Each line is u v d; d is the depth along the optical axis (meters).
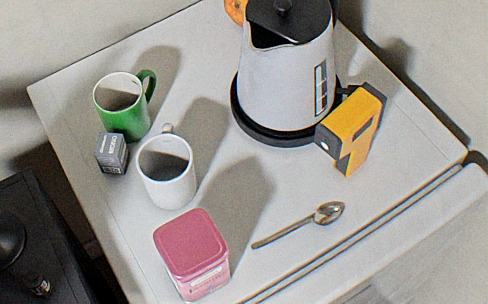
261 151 0.888
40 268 0.761
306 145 0.877
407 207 0.785
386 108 0.886
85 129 0.987
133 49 1.085
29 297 0.735
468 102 0.817
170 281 0.780
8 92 1.115
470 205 0.762
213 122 0.943
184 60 1.042
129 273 0.801
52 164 1.318
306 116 0.844
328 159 0.852
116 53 1.087
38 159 1.285
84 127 0.990
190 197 0.845
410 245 0.740
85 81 1.057
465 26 0.760
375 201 0.789
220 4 1.114
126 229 0.849
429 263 0.930
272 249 0.779
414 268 0.879
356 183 0.815
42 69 1.115
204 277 0.701
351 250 0.755
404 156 0.824
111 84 0.949
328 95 0.844
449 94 0.856
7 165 1.254
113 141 0.889
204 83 1.000
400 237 0.747
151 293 0.774
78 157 0.952
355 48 0.977
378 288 0.833
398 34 0.929
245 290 0.748
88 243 1.615
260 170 0.867
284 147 0.880
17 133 1.201
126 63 1.066
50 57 1.104
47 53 1.094
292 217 0.804
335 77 0.864
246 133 0.911
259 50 0.758
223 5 1.111
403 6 0.884
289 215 0.808
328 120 0.712
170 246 0.702
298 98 0.816
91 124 0.991
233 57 1.023
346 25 1.082
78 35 1.099
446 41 0.814
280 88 0.808
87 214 0.879
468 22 0.750
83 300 0.719
